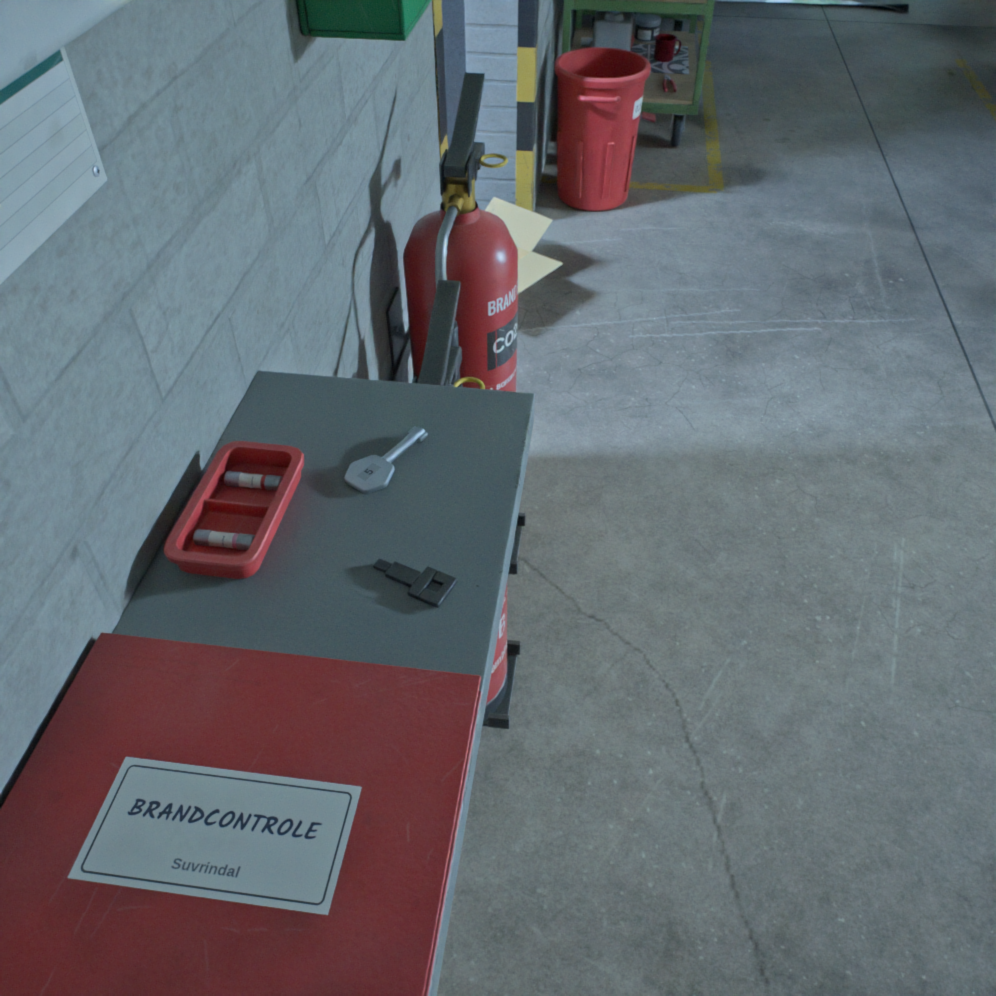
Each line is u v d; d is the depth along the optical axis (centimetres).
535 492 199.8
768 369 233.3
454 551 55.7
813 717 158.4
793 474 204.2
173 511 57.4
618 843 141.8
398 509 58.3
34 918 38.1
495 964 128.9
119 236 48.0
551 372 232.2
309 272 79.2
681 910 134.4
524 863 139.5
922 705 160.2
